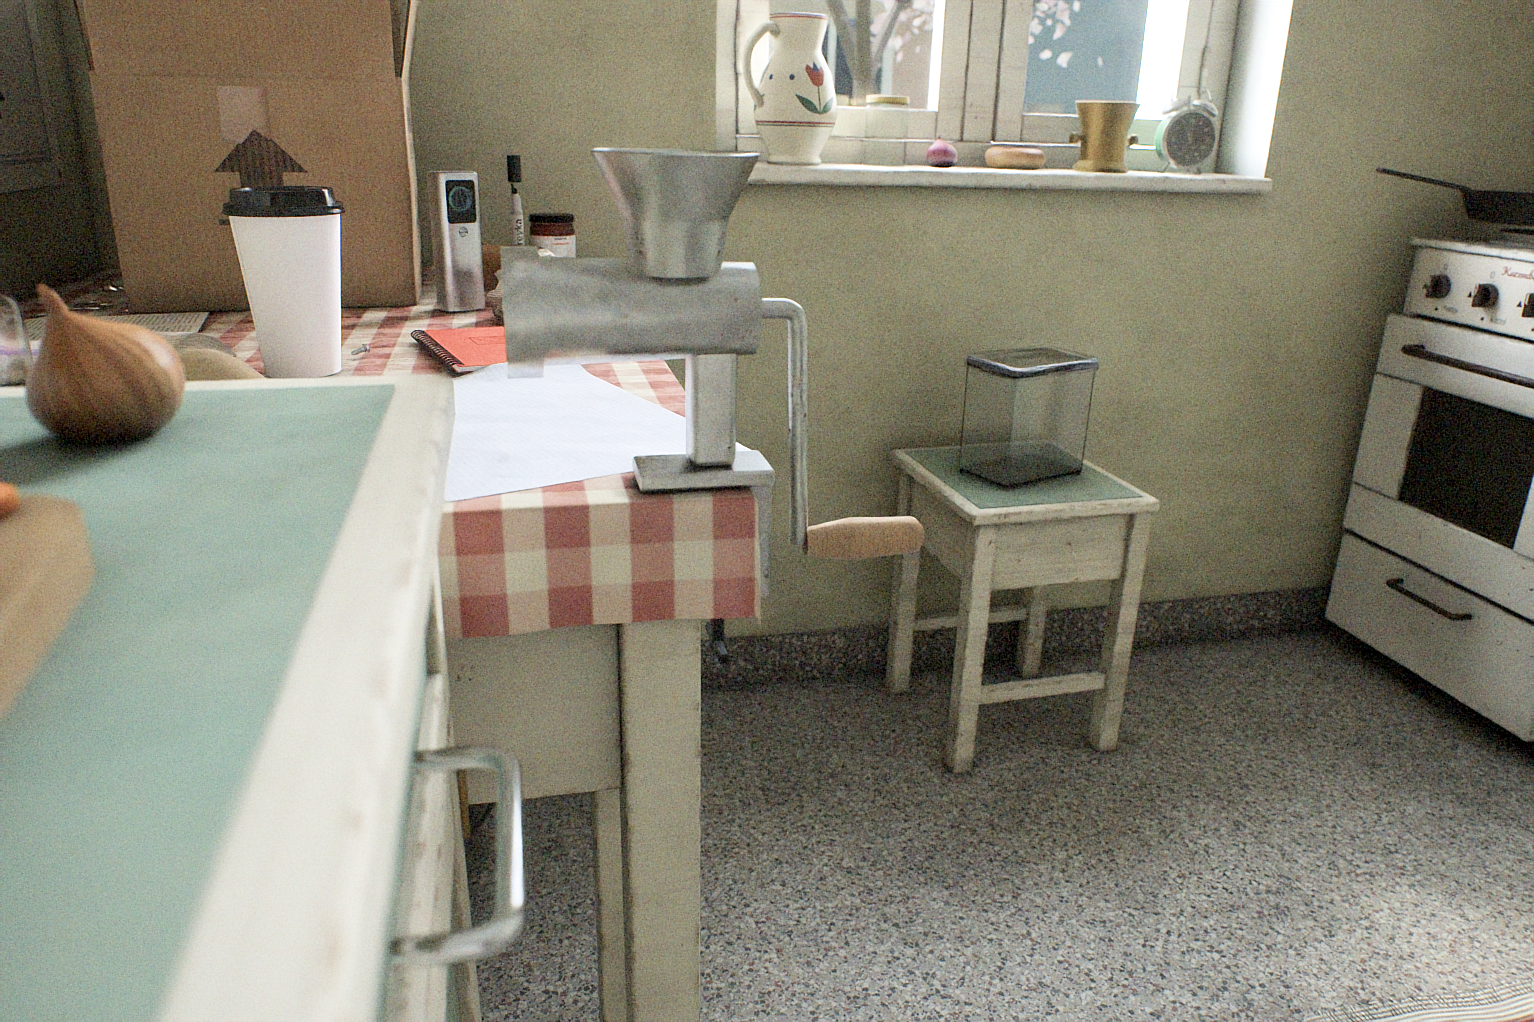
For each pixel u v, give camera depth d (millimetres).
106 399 384
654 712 677
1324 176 1921
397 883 375
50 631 249
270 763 210
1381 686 2049
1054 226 1832
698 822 714
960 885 1480
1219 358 2000
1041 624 2018
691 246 580
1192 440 2048
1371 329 2059
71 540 269
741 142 1800
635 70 1591
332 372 892
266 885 177
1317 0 1803
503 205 1612
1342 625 2149
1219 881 1498
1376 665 2132
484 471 662
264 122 1121
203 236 1141
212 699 228
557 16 1541
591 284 579
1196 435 2046
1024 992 1296
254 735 216
